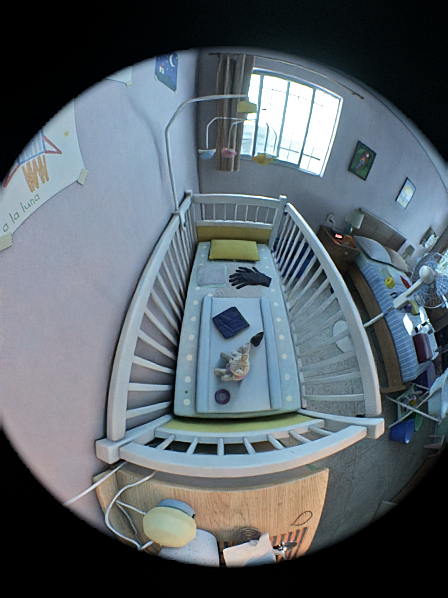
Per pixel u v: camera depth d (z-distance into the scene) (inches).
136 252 14.71
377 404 8.51
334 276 18.00
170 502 4.22
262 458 7.76
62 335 5.55
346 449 26.48
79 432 4.50
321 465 24.86
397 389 26.70
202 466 6.70
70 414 4.48
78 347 6.89
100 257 9.08
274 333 27.57
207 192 47.49
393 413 29.43
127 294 13.66
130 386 11.30
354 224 44.86
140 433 10.23
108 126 3.38
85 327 7.80
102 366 9.23
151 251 18.47
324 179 38.36
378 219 44.65
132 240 13.51
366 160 24.01
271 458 7.56
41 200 2.19
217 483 6.96
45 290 4.22
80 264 7.02
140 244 15.33
